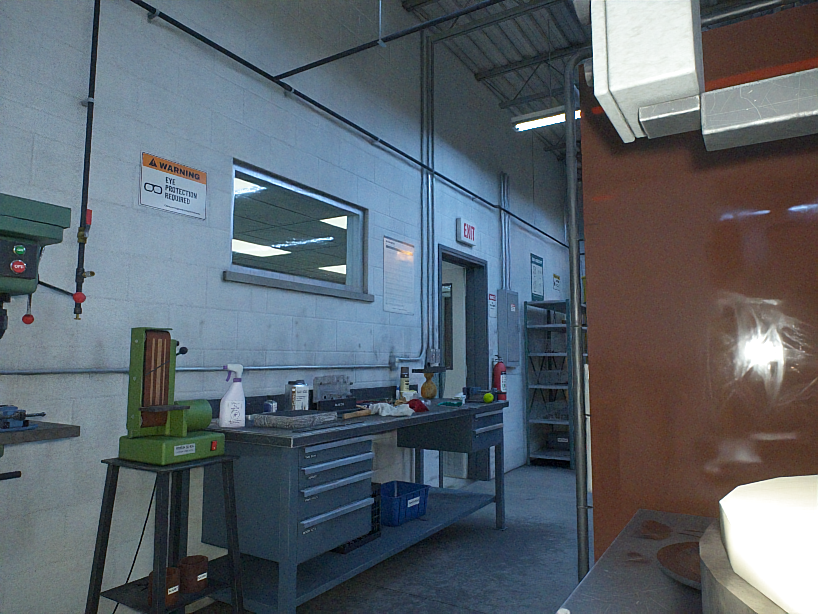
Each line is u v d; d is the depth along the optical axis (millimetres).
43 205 1620
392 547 2868
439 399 4134
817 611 189
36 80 2165
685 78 466
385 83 4295
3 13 2078
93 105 2293
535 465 6264
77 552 2199
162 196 2603
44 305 2147
